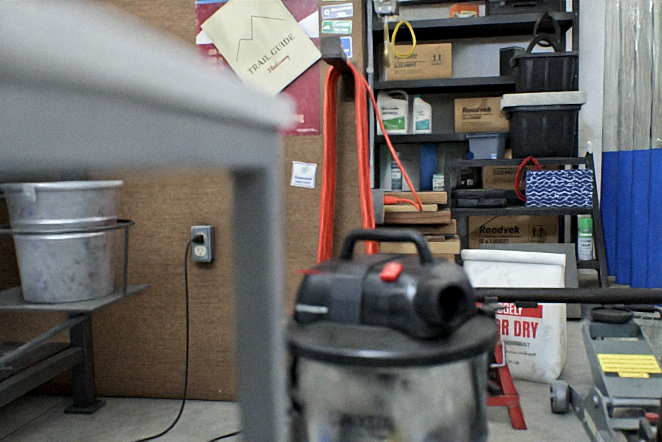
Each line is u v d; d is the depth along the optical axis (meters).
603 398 1.510
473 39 4.155
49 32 0.210
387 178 4.317
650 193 2.847
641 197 3.068
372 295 1.111
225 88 0.390
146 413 1.952
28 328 2.121
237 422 1.868
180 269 2.020
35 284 1.420
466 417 1.103
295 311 1.197
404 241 1.189
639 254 3.094
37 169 0.221
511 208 3.236
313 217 1.939
